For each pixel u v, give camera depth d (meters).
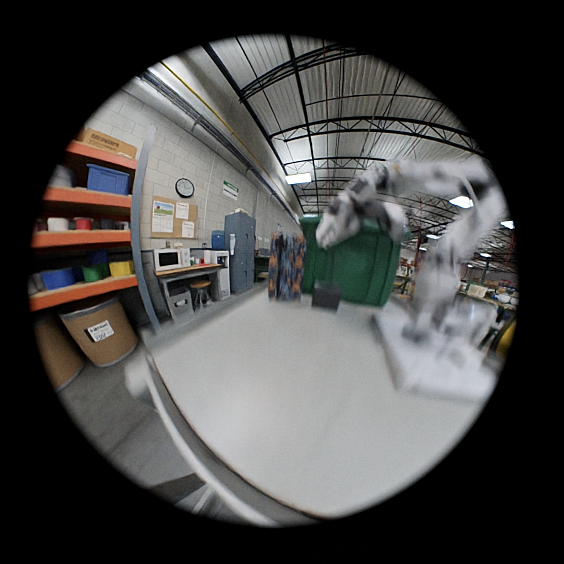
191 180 1.039
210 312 0.148
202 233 1.584
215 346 0.103
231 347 0.107
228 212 1.987
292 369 0.085
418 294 0.072
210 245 1.811
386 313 0.176
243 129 1.267
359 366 0.076
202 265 1.324
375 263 0.181
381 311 0.188
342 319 0.172
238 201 2.142
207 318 0.143
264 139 2.021
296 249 0.220
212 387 0.057
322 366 0.085
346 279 0.227
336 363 0.086
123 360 0.327
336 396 0.052
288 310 0.207
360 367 0.074
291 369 0.085
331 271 0.240
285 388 0.065
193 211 1.284
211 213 1.624
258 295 0.273
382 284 0.185
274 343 0.121
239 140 1.318
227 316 0.169
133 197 0.325
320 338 0.129
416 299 0.075
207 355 0.088
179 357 0.074
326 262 0.241
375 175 0.071
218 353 0.094
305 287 0.279
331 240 0.177
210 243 1.800
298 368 0.086
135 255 0.471
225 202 1.825
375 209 0.089
